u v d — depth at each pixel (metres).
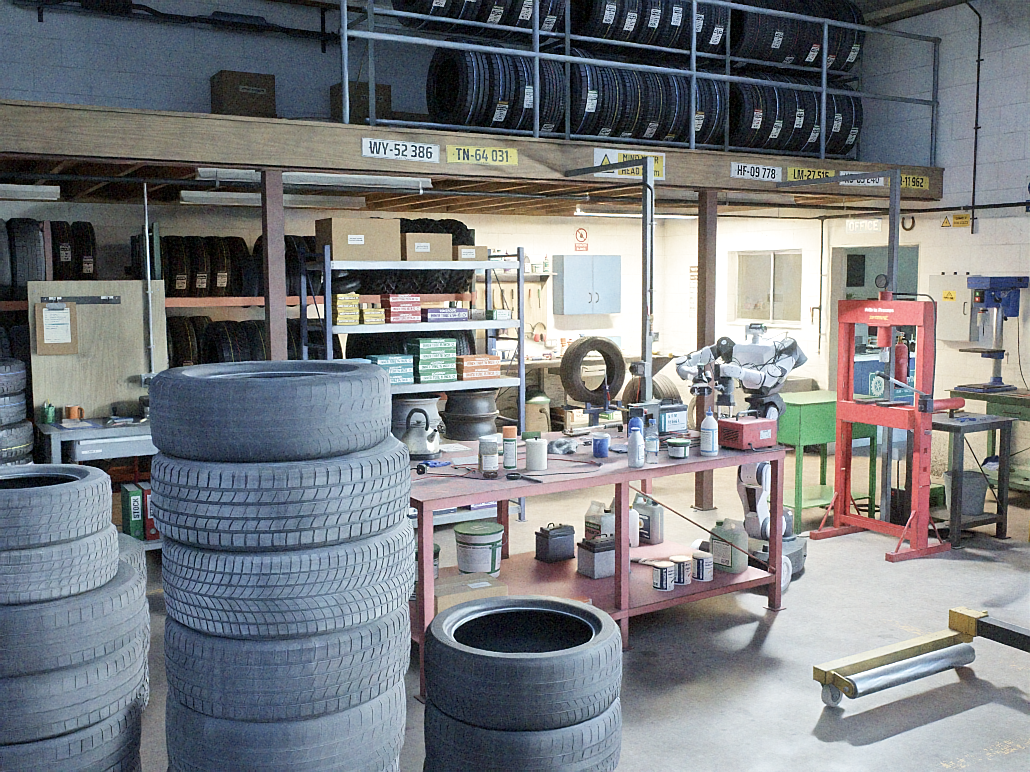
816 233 10.095
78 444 5.915
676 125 7.739
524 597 3.598
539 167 6.773
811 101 8.349
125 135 5.459
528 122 7.145
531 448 4.808
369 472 2.335
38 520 3.041
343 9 6.057
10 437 5.632
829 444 10.152
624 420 9.845
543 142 6.775
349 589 2.316
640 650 4.899
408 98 10.345
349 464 2.308
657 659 4.783
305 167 6.057
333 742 2.355
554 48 7.641
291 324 7.290
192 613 2.313
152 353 6.532
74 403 6.342
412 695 4.390
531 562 5.699
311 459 2.304
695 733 4.009
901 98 8.549
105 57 8.885
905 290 14.376
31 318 6.180
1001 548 6.670
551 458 5.126
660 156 7.267
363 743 2.408
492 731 3.055
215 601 2.274
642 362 6.194
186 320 8.863
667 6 7.572
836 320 10.056
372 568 2.354
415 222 7.742
